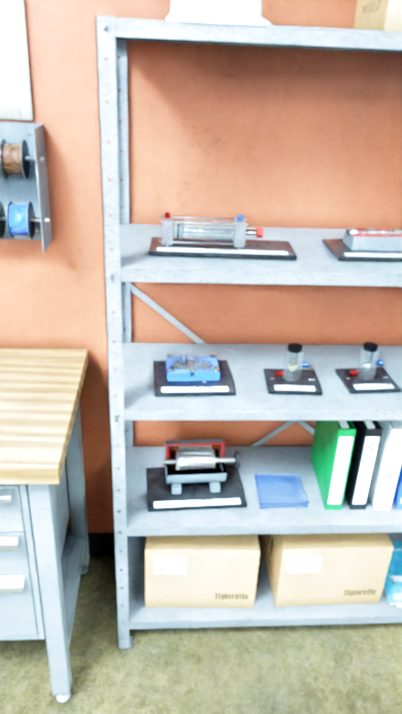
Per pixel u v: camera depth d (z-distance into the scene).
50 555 1.488
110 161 1.235
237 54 1.534
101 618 2.031
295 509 1.797
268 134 1.629
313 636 2.001
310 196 1.713
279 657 1.926
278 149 1.648
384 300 1.878
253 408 1.550
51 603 1.566
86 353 1.835
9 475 1.330
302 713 1.764
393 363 1.813
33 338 1.867
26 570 1.510
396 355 1.863
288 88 1.578
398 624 2.057
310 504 1.820
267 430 2.081
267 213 1.729
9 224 1.585
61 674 1.699
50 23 1.478
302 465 1.993
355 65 1.562
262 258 1.437
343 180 1.698
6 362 1.762
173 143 1.625
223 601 1.929
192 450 1.821
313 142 1.645
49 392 1.619
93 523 2.229
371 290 1.860
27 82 1.523
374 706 1.791
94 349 1.897
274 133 1.628
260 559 2.140
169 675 1.855
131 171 1.652
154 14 1.482
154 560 1.838
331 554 1.863
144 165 1.647
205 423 2.052
